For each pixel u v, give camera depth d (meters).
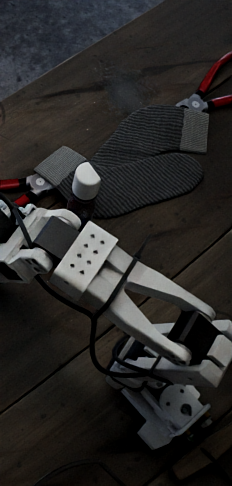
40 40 2.054
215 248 0.795
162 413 0.654
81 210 0.719
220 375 0.485
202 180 0.838
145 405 0.690
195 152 0.855
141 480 0.673
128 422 0.703
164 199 0.822
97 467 0.681
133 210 0.820
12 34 2.066
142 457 0.684
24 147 0.863
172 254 0.793
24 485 0.674
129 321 0.497
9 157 0.856
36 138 0.869
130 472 0.677
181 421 0.631
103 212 0.813
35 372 0.732
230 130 0.872
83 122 0.879
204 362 0.488
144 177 0.832
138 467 0.680
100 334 0.751
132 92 0.900
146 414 0.687
